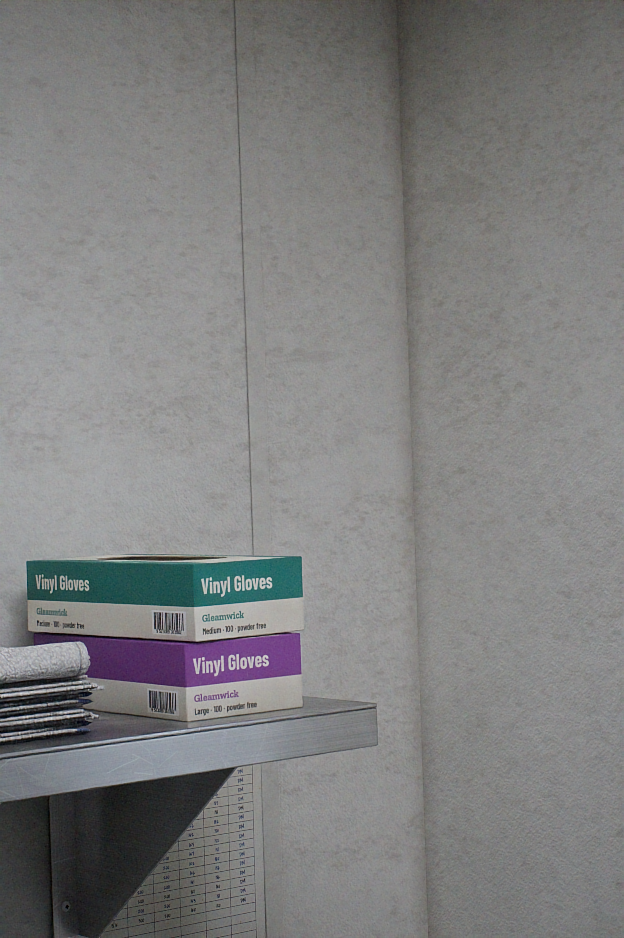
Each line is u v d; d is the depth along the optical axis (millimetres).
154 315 2017
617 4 1998
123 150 1997
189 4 2054
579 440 2050
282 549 2117
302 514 2136
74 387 1954
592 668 2045
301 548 2134
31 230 1926
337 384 2172
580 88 2038
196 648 1699
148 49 2020
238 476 2081
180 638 1708
